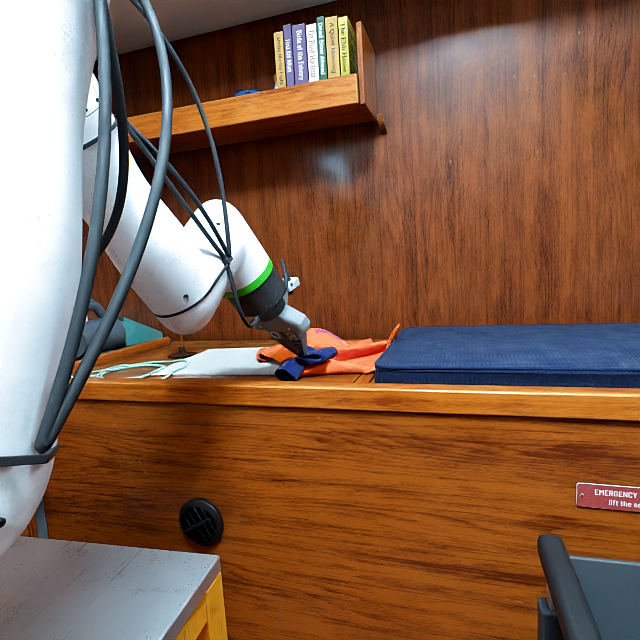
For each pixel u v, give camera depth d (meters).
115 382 0.875
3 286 0.208
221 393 0.802
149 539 0.907
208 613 0.413
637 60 1.031
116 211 0.325
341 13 1.210
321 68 1.100
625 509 0.634
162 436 0.862
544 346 0.794
